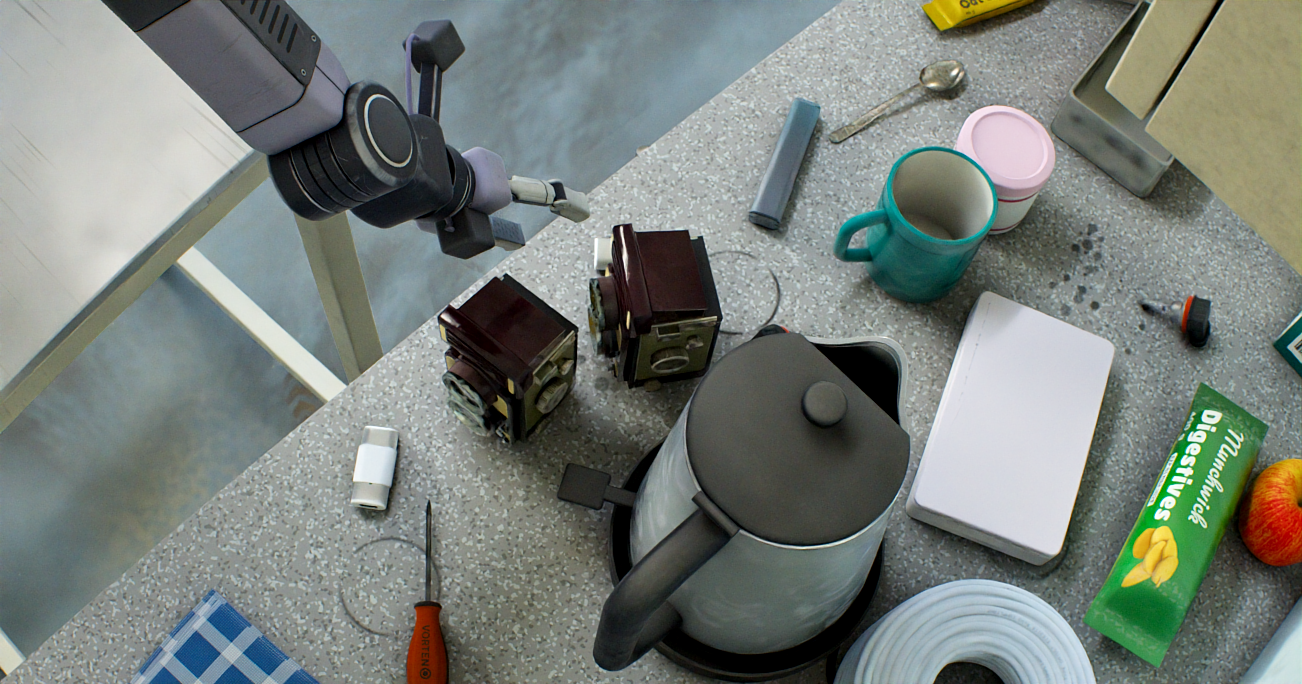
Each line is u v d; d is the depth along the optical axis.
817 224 0.998
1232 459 0.868
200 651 0.833
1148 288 0.995
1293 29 0.348
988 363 0.926
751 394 0.696
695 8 2.207
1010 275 0.991
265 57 0.588
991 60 1.075
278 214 2.003
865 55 1.067
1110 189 1.030
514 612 0.867
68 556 1.763
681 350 0.880
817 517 0.673
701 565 0.685
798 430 0.688
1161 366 0.968
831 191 1.011
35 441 1.829
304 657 0.845
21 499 1.791
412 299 1.957
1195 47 0.405
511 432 0.880
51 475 1.810
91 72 0.983
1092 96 1.063
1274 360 0.977
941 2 1.079
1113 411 0.950
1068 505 0.886
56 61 0.986
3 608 1.723
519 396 0.822
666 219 0.992
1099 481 0.927
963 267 0.934
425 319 1.945
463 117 2.091
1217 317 0.989
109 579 1.755
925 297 0.963
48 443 1.829
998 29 1.089
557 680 0.850
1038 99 1.062
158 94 0.976
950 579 0.892
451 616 0.863
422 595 0.867
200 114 0.970
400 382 0.927
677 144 1.019
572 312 0.957
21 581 1.742
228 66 0.587
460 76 2.123
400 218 0.711
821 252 0.988
